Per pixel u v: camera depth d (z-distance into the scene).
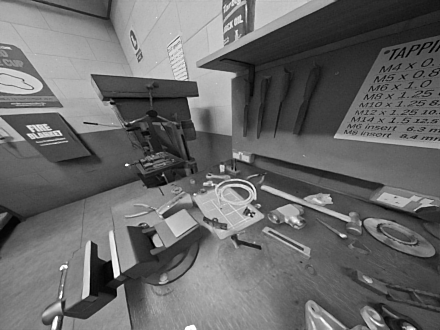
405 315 0.210
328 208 0.447
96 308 0.222
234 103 0.657
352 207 0.444
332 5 0.214
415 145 0.322
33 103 1.212
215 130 0.928
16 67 1.086
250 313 0.233
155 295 0.265
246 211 0.447
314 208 0.437
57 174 1.521
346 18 0.251
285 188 0.566
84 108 1.436
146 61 1.173
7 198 1.355
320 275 0.277
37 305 0.793
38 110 1.248
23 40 1.059
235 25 0.383
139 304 0.254
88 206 1.633
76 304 0.176
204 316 0.233
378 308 0.221
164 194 0.583
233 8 0.366
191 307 0.245
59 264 1.007
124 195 1.803
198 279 0.285
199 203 0.509
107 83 0.475
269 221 0.413
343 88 0.365
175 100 0.685
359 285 0.259
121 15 1.104
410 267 0.280
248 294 0.257
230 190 0.574
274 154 0.631
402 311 0.224
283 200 0.498
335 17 0.246
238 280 0.278
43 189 1.499
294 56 0.431
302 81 0.422
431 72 0.265
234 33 0.396
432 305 0.228
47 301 0.807
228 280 0.280
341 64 0.346
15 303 0.808
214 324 0.224
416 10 0.242
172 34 0.783
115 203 1.653
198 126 1.065
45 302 0.803
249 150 0.738
